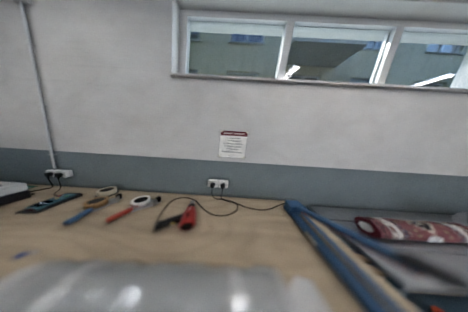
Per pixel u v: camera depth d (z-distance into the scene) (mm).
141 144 830
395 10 677
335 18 730
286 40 760
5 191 643
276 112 764
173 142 821
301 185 867
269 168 845
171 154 840
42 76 751
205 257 426
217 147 822
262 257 439
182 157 843
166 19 673
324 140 795
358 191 866
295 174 850
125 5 663
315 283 366
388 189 858
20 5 656
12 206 638
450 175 825
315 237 510
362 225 648
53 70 742
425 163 811
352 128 774
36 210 607
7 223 524
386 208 890
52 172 846
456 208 877
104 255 412
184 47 781
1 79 761
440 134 769
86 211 597
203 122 788
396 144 789
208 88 744
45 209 623
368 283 344
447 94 720
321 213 801
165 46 701
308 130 783
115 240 472
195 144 821
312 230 551
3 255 392
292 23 740
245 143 807
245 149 820
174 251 441
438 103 731
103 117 796
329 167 833
